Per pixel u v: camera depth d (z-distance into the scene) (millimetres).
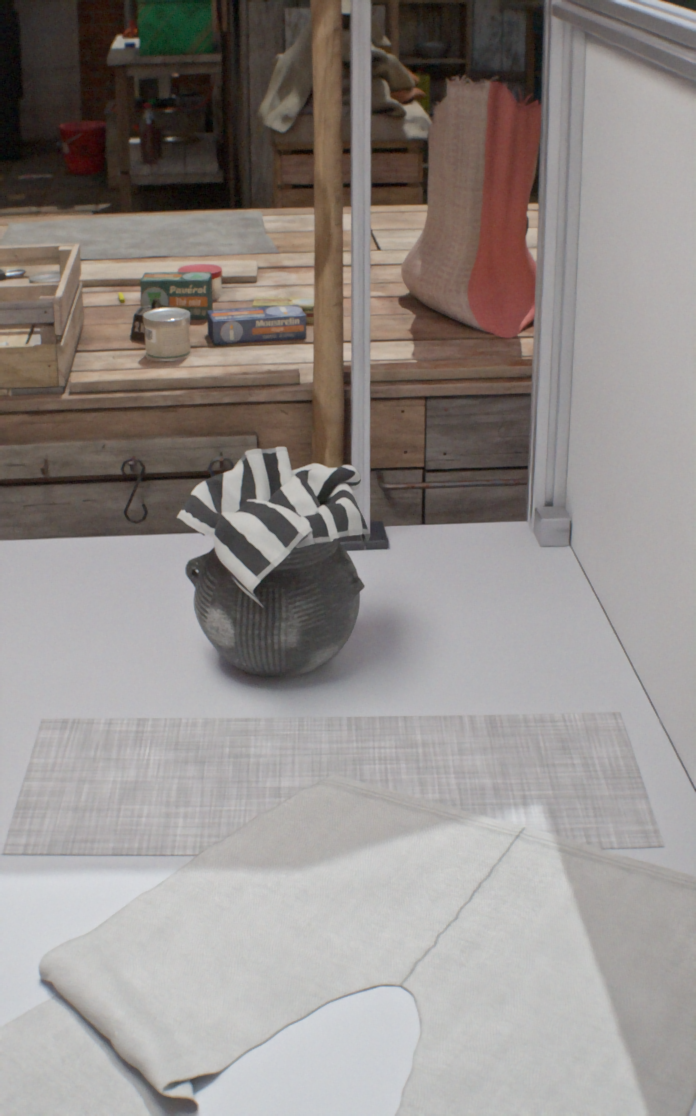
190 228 3690
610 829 1328
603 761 1428
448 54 9384
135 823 1337
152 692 1550
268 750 1448
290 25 6382
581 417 1788
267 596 1497
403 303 3073
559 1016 1108
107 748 1450
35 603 1730
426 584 1775
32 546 1871
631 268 1538
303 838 1315
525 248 2890
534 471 1872
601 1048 1075
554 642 1646
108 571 1807
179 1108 1022
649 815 1346
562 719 1498
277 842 1309
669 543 1447
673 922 1207
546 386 1828
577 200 1741
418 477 2687
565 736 1469
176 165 6955
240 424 2617
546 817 1346
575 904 1231
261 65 6438
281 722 1495
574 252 1765
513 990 1135
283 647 1510
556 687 1558
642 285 1501
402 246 3513
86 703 1529
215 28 8266
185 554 1850
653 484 1495
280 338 2840
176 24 6626
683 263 1362
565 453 1865
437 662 1607
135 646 1638
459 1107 1024
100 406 2568
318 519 1477
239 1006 1120
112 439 2589
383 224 3721
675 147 1364
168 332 2709
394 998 1132
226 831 1328
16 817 1343
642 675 1560
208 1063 1060
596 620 1692
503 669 1593
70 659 1611
